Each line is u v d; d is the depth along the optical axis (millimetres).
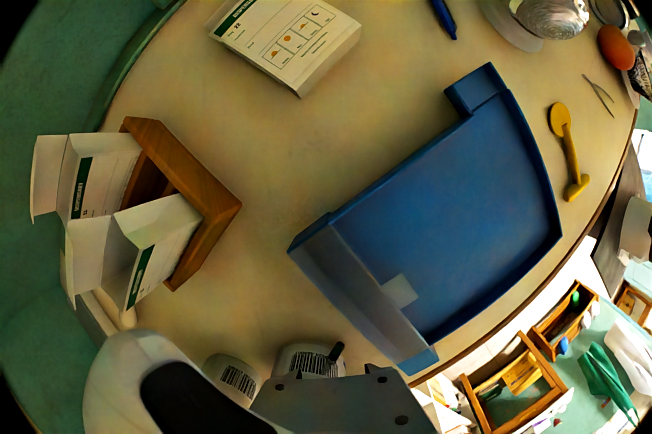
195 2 131
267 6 117
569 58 124
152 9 123
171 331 232
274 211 185
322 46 127
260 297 207
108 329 226
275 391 106
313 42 127
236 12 117
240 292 207
